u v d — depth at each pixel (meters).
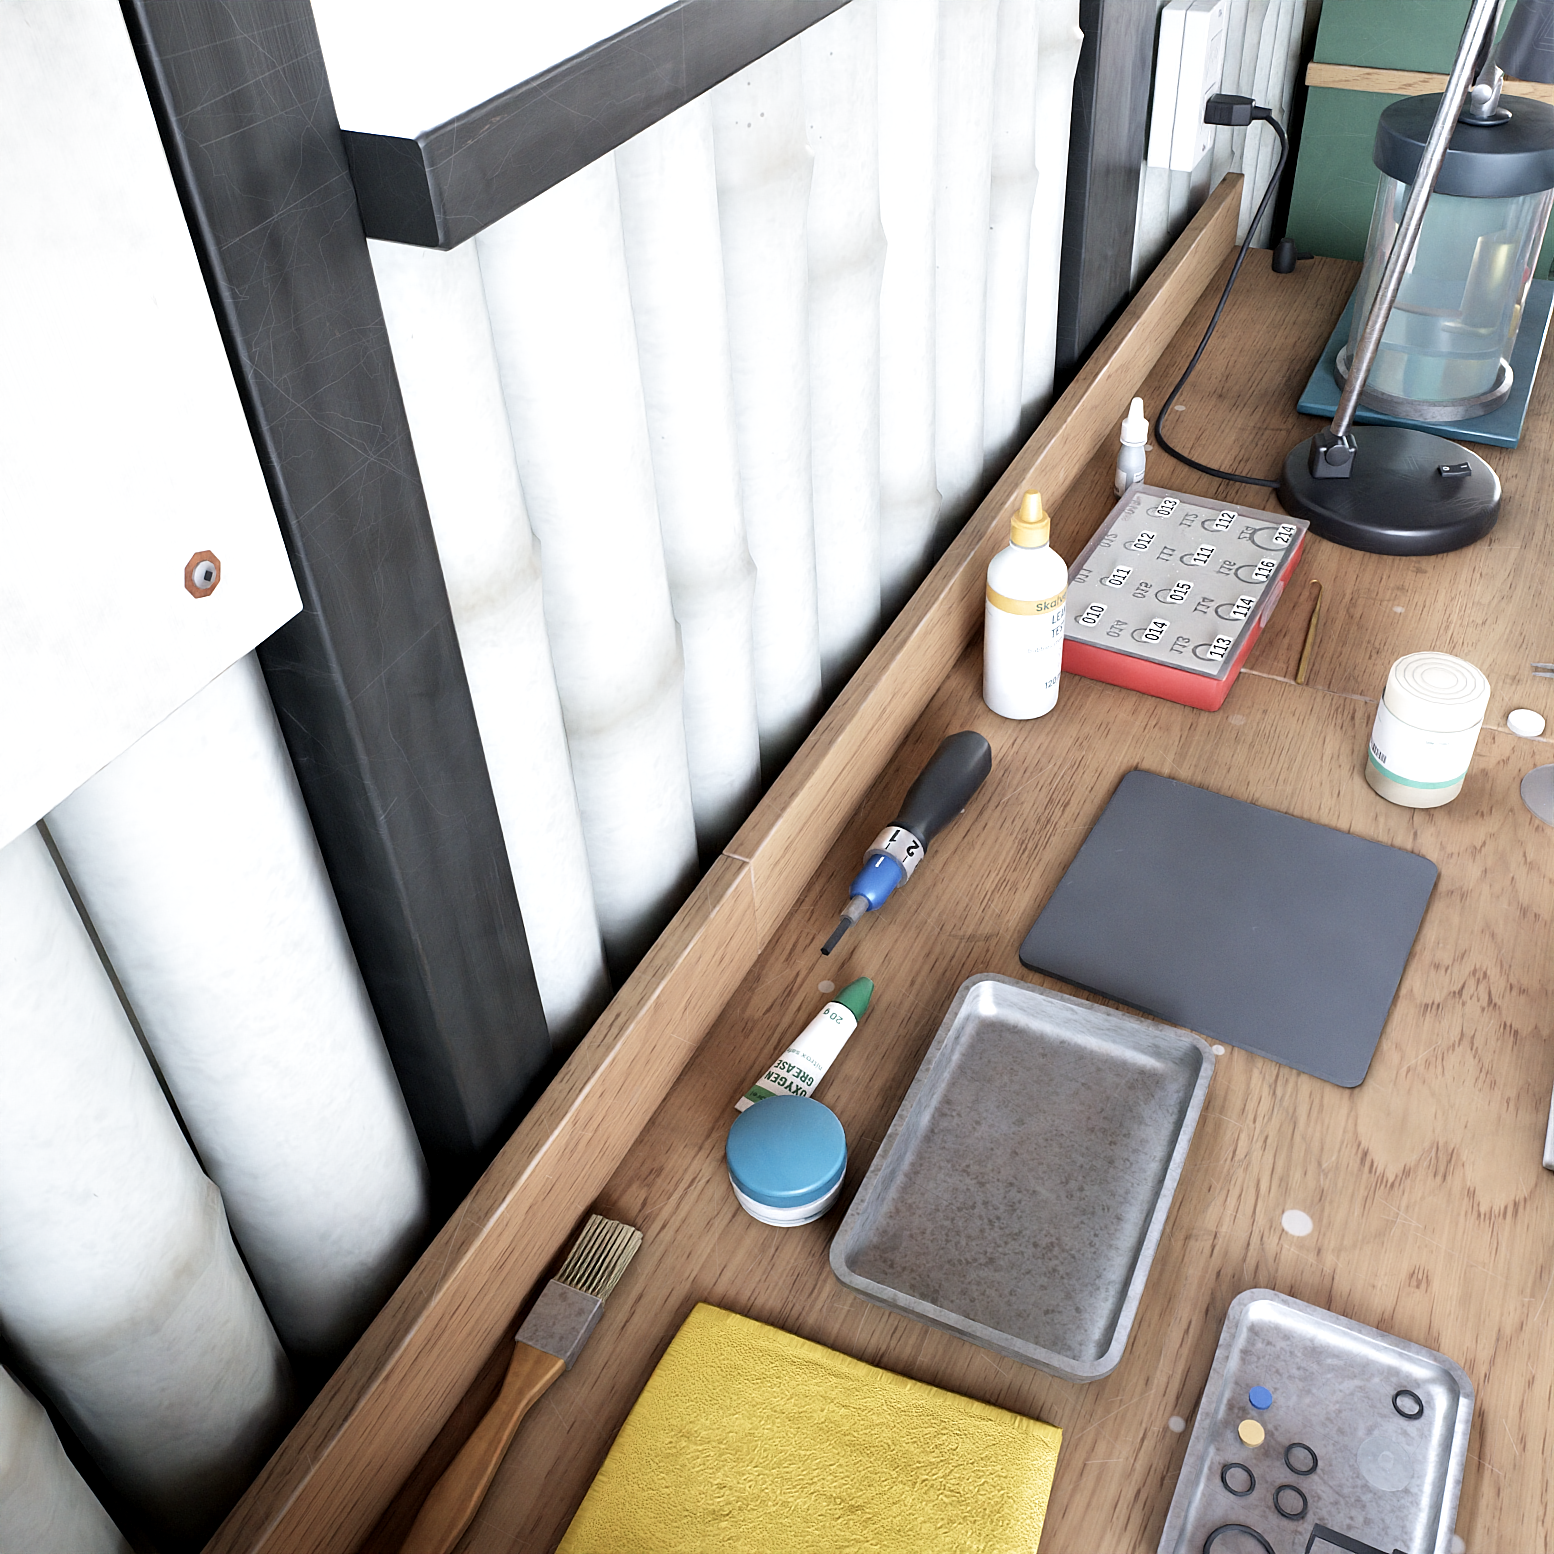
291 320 0.434
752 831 0.792
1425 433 1.178
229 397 0.396
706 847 0.855
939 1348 0.644
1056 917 0.826
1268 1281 0.661
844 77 0.736
